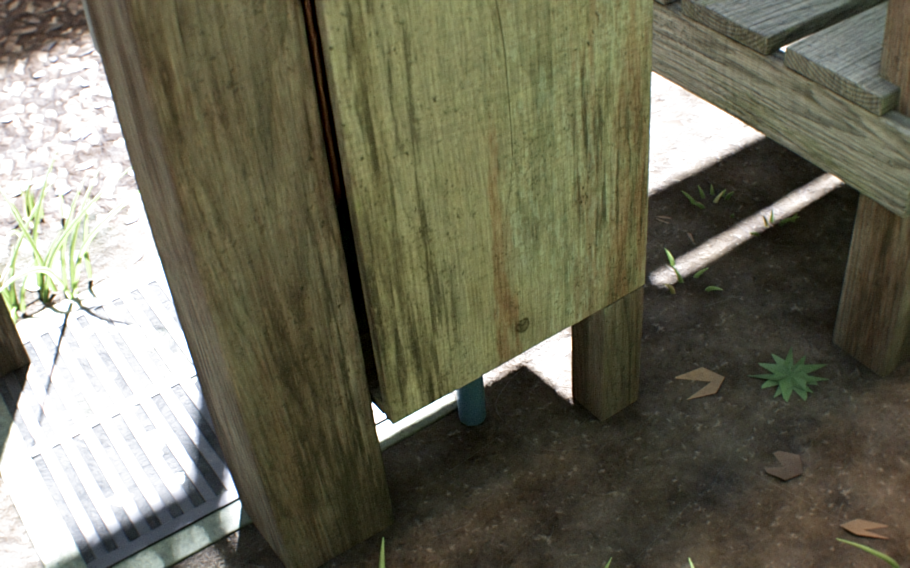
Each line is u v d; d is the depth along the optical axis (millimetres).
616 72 749
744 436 945
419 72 649
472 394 958
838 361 1003
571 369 982
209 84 592
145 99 585
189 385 1044
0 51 1674
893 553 833
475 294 783
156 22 552
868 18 906
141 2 541
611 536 878
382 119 651
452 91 672
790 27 900
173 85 578
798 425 948
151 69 565
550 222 790
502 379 1025
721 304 1077
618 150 793
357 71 622
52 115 1487
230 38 584
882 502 873
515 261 790
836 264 1109
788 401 971
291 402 760
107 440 997
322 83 704
